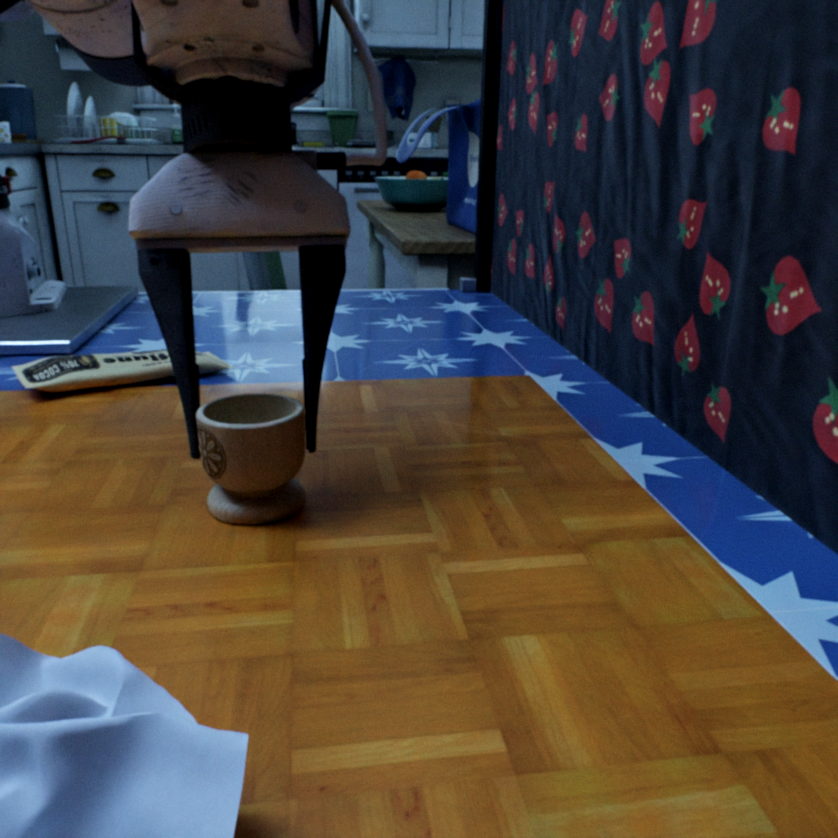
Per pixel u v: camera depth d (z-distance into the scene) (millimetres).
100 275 3717
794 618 310
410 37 3807
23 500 399
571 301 710
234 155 374
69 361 587
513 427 514
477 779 225
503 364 674
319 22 4040
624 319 592
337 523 378
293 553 350
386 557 347
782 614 312
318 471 439
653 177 534
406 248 1404
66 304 841
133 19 362
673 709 255
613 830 209
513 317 867
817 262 366
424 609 308
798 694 263
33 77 3897
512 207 899
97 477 428
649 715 252
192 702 255
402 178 2203
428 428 510
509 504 401
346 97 4136
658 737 243
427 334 781
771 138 398
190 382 381
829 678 271
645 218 549
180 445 475
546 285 782
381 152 393
